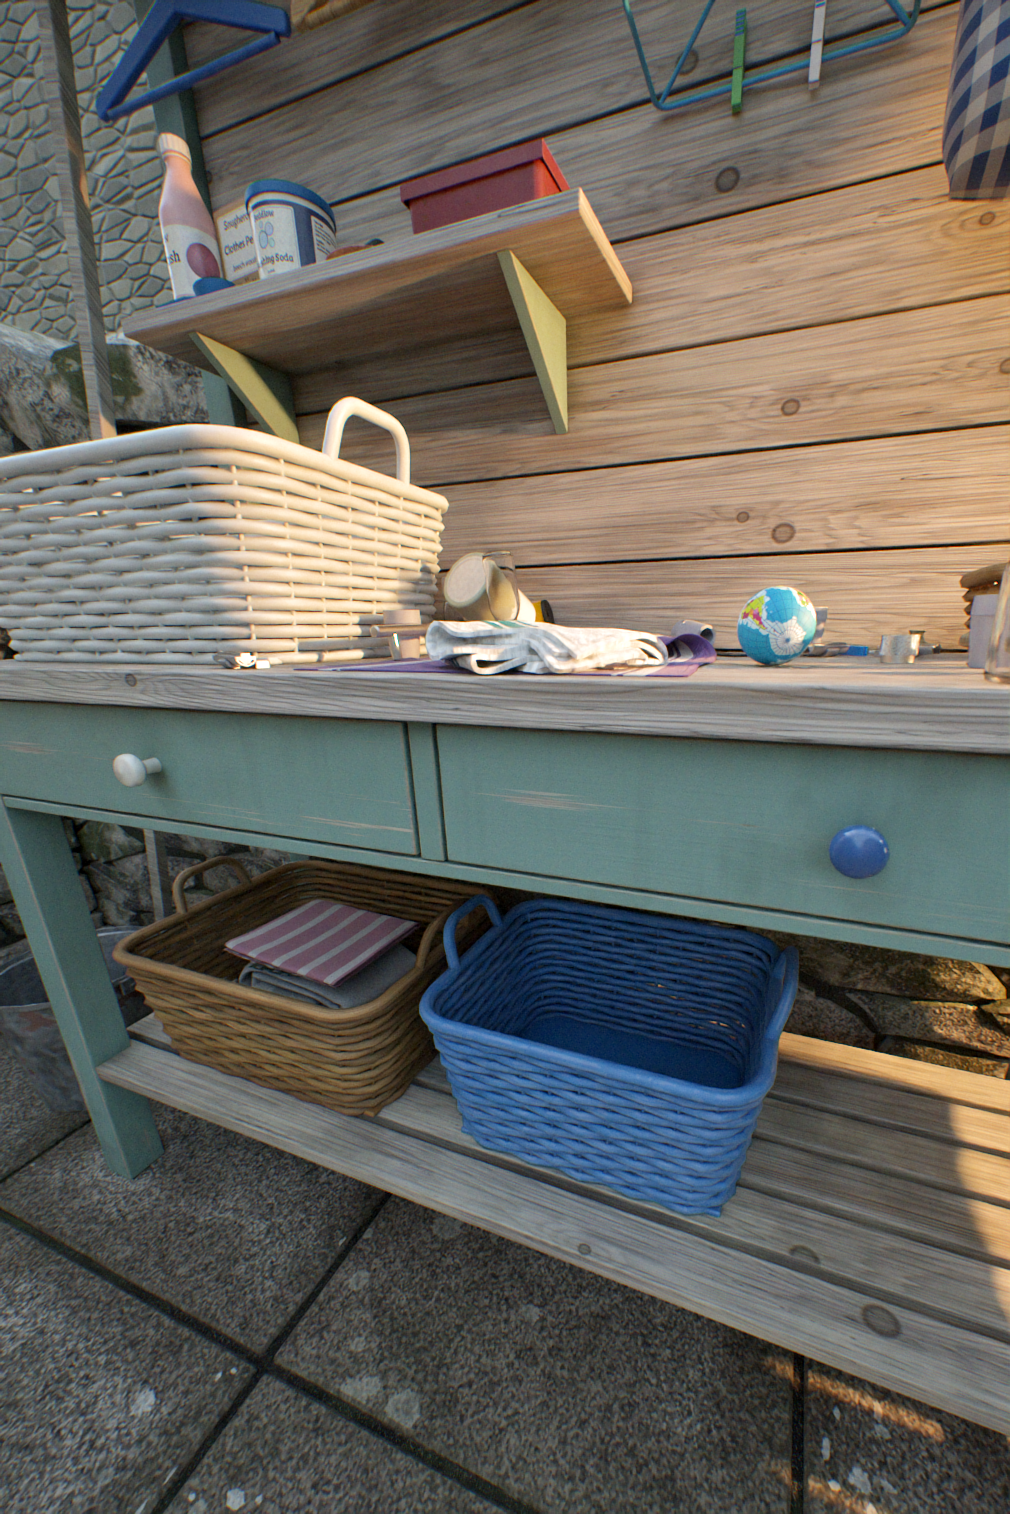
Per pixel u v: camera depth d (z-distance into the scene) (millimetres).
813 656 632
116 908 1701
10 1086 1111
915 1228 612
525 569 874
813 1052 865
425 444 872
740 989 824
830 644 623
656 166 675
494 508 863
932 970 919
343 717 465
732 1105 530
